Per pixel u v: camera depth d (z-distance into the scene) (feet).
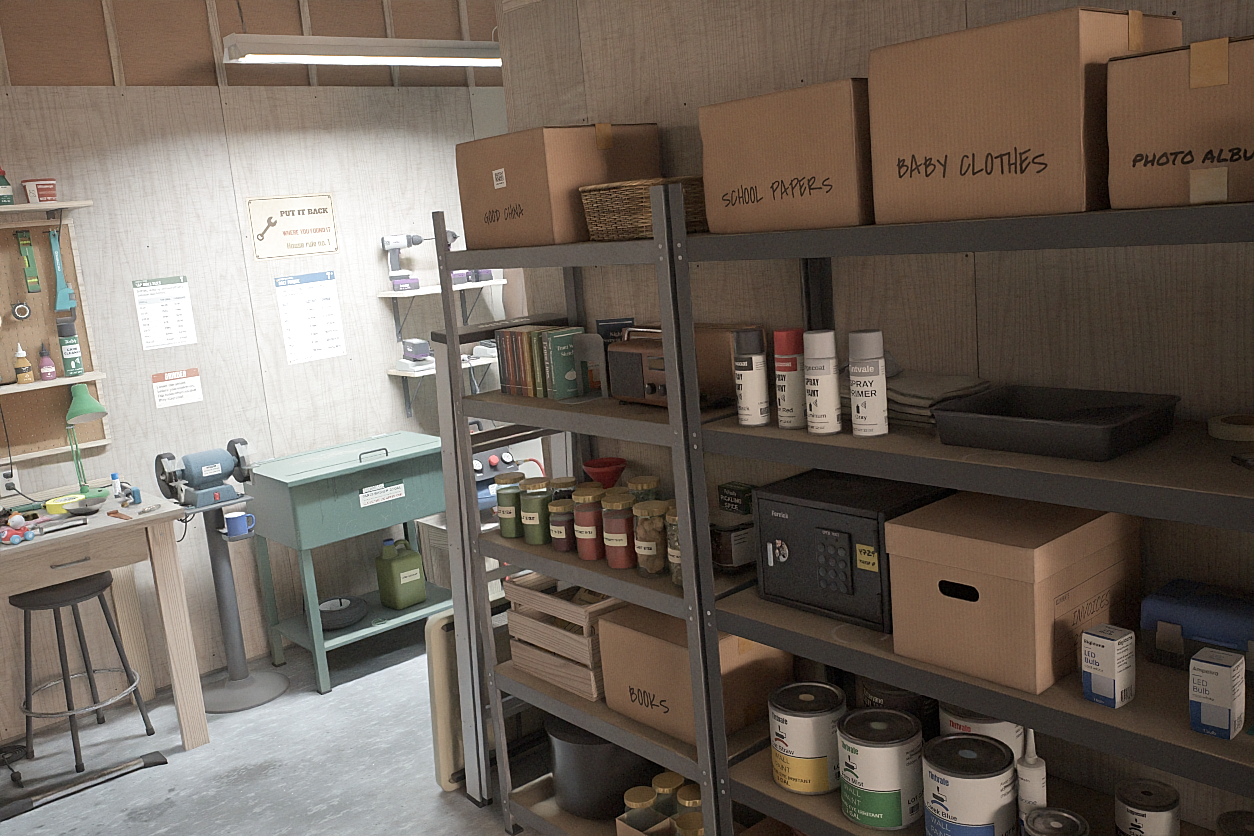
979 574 6.299
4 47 13.403
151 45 14.488
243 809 11.796
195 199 14.946
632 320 10.081
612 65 9.941
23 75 13.558
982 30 5.723
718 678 8.040
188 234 14.922
